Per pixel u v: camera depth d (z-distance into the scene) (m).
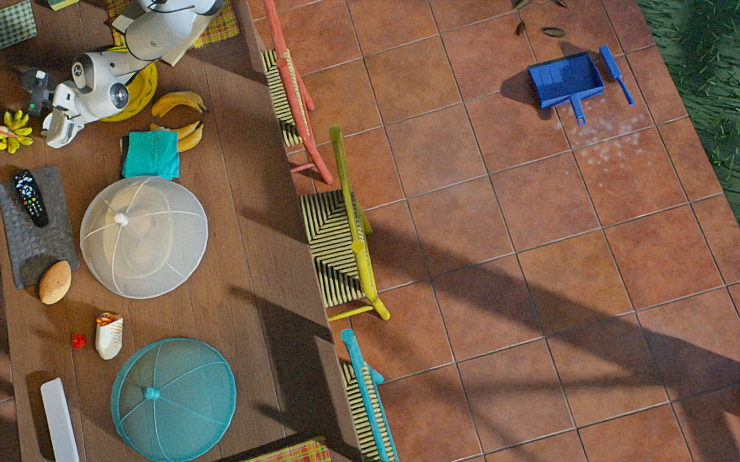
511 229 2.830
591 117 2.921
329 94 3.099
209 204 2.194
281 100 2.604
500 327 2.727
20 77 2.413
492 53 3.058
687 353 2.617
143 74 2.338
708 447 2.520
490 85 3.017
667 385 2.594
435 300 2.788
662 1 3.037
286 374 2.017
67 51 2.420
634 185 2.819
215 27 2.373
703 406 2.559
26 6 2.485
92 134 2.316
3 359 2.939
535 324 2.714
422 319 2.772
